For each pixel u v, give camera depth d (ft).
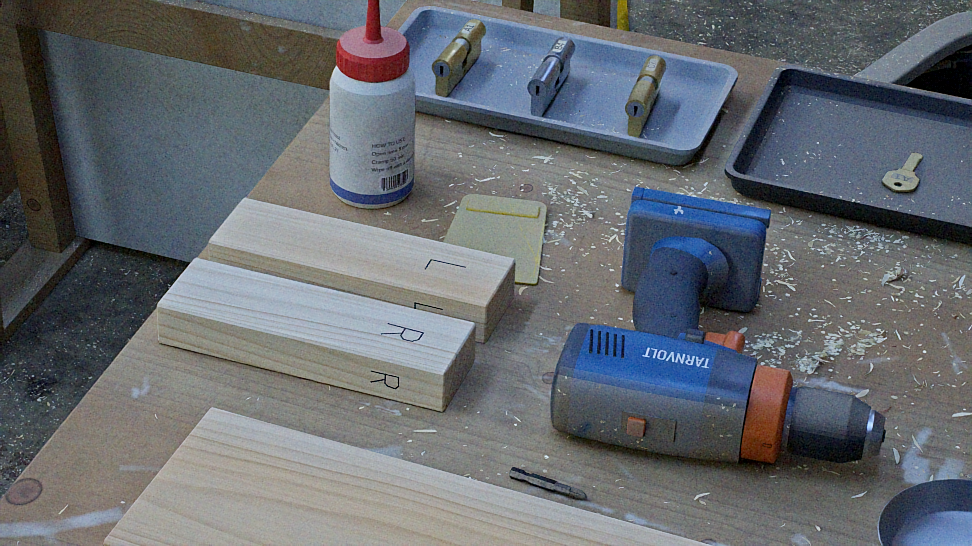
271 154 9.954
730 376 4.989
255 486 4.843
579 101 6.231
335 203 5.822
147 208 10.433
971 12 8.772
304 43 9.177
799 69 6.278
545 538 4.745
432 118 6.157
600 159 6.025
